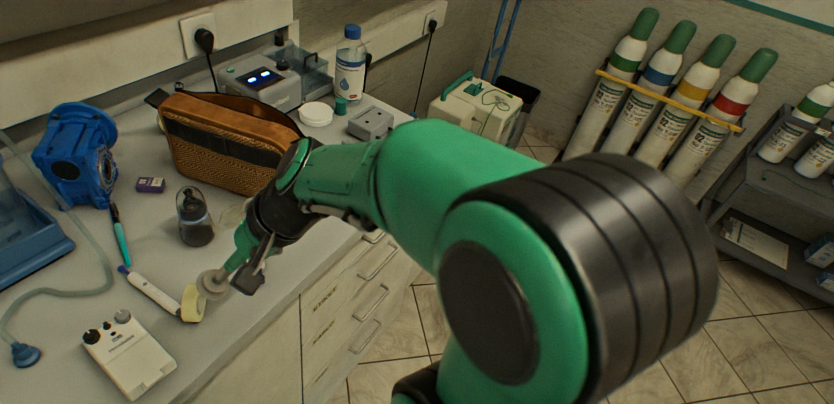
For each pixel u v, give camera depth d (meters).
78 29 0.818
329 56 1.455
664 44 2.191
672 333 0.159
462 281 0.173
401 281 1.458
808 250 2.206
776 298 2.174
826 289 2.074
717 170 2.361
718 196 2.427
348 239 0.831
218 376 0.725
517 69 2.677
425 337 1.729
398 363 1.635
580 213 0.151
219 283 0.606
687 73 2.090
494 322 0.161
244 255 0.522
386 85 1.975
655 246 0.153
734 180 2.341
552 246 0.145
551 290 0.141
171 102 0.759
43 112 0.798
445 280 0.186
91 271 0.699
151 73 0.937
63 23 0.815
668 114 2.197
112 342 0.600
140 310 0.666
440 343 1.720
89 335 0.588
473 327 0.175
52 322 0.633
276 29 1.180
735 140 2.241
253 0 1.067
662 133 2.251
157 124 0.973
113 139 0.817
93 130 0.751
